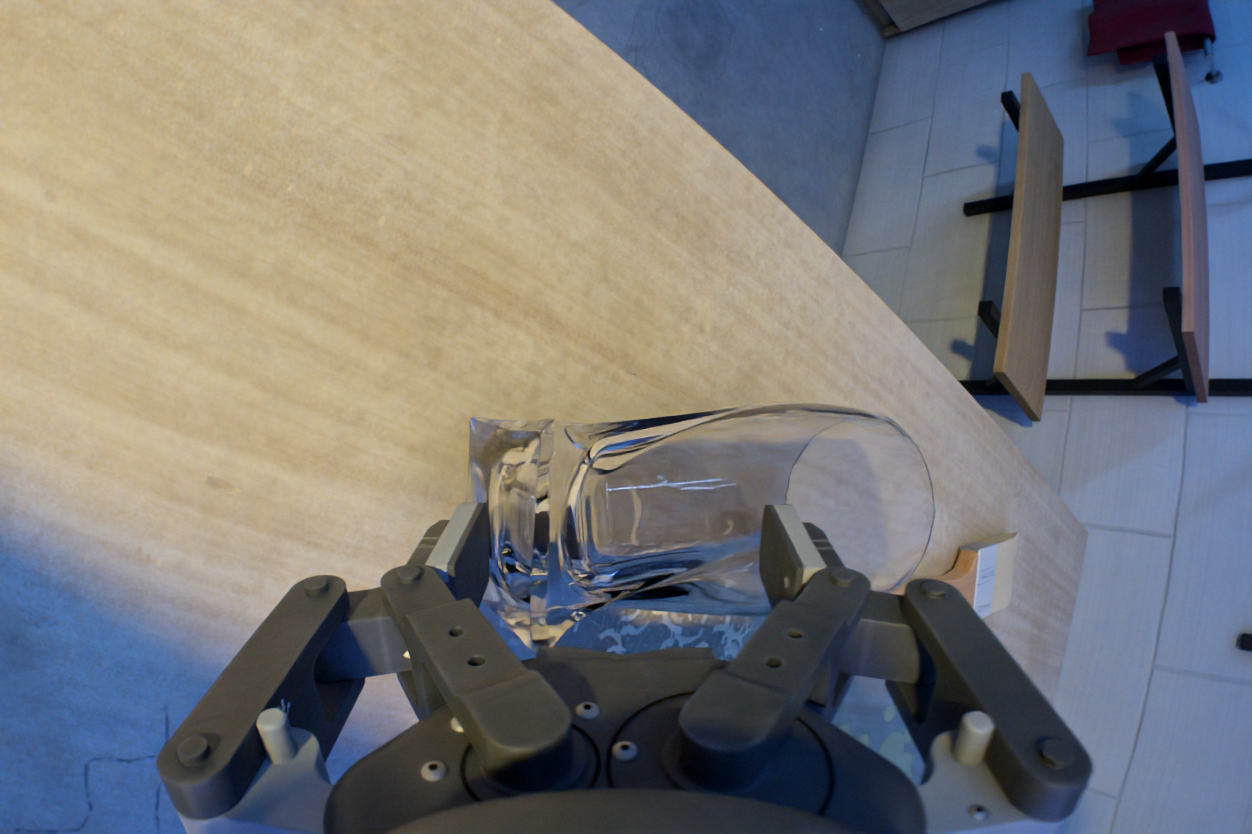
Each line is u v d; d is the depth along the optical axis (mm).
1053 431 1168
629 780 82
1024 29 1536
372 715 175
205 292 146
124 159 130
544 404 211
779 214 283
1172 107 944
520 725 80
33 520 120
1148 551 958
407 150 178
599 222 222
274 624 109
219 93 143
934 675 125
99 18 121
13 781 112
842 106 1781
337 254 167
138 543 136
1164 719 838
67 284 124
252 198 152
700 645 258
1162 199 1123
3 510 115
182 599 143
